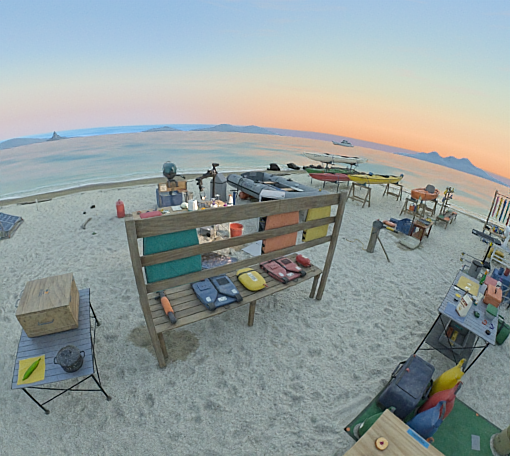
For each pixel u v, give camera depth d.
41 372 1.097
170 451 1.179
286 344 2.278
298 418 1.514
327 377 1.888
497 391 1.293
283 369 1.984
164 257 1.568
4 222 3.793
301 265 2.990
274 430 1.418
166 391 1.659
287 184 6.833
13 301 2.147
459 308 1.636
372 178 7.285
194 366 1.947
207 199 6.836
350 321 2.599
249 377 1.889
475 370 1.638
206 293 2.249
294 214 2.155
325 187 9.740
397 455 0.696
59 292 1.552
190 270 1.753
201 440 1.301
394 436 0.799
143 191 7.358
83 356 1.347
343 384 1.803
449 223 6.772
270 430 1.418
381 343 2.242
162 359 1.842
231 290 2.326
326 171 9.272
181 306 2.137
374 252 4.350
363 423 1.316
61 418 1.154
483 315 1.571
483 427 1.018
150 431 1.296
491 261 4.131
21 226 4.224
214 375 1.880
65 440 1.003
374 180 7.386
